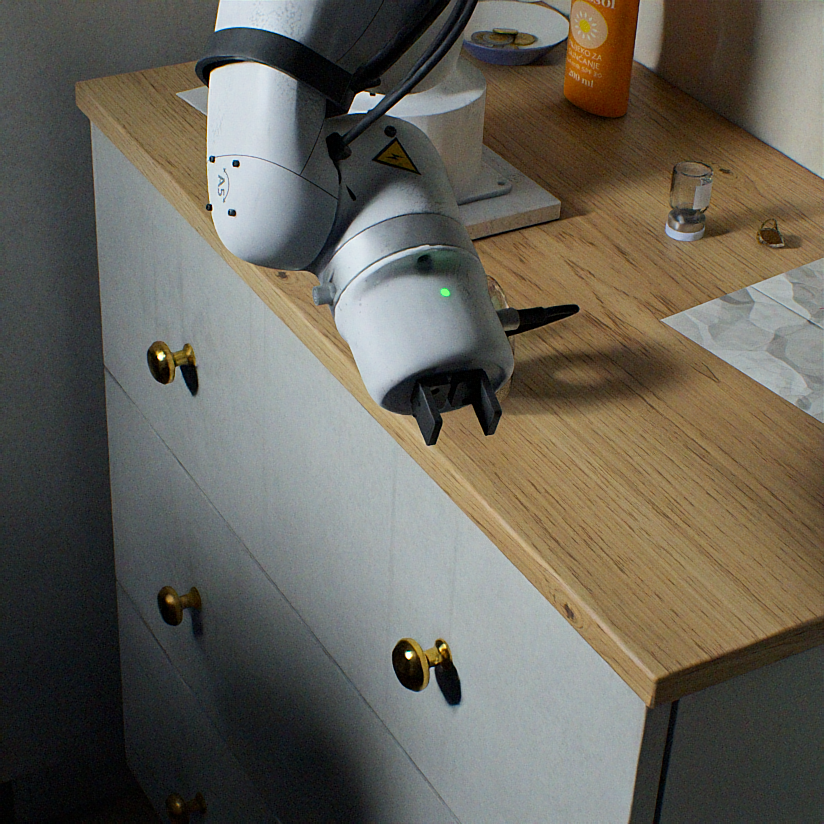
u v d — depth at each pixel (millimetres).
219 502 1474
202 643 1600
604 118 1497
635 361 1194
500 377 902
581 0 1466
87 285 1667
